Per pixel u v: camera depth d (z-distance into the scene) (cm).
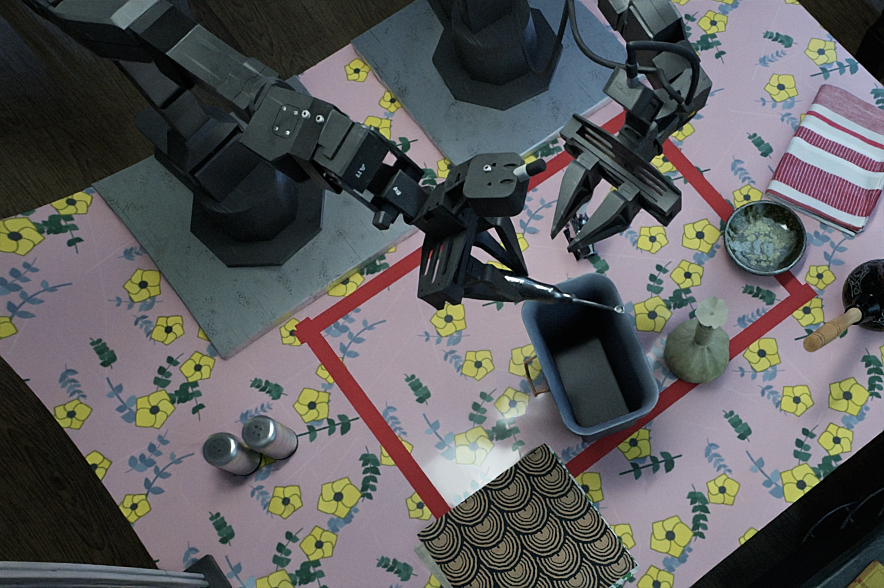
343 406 99.7
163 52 60.0
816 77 113.0
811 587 101.2
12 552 182.1
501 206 56.0
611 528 95.5
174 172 105.6
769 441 98.7
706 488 97.1
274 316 101.2
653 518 96.1
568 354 101.3
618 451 98.3
